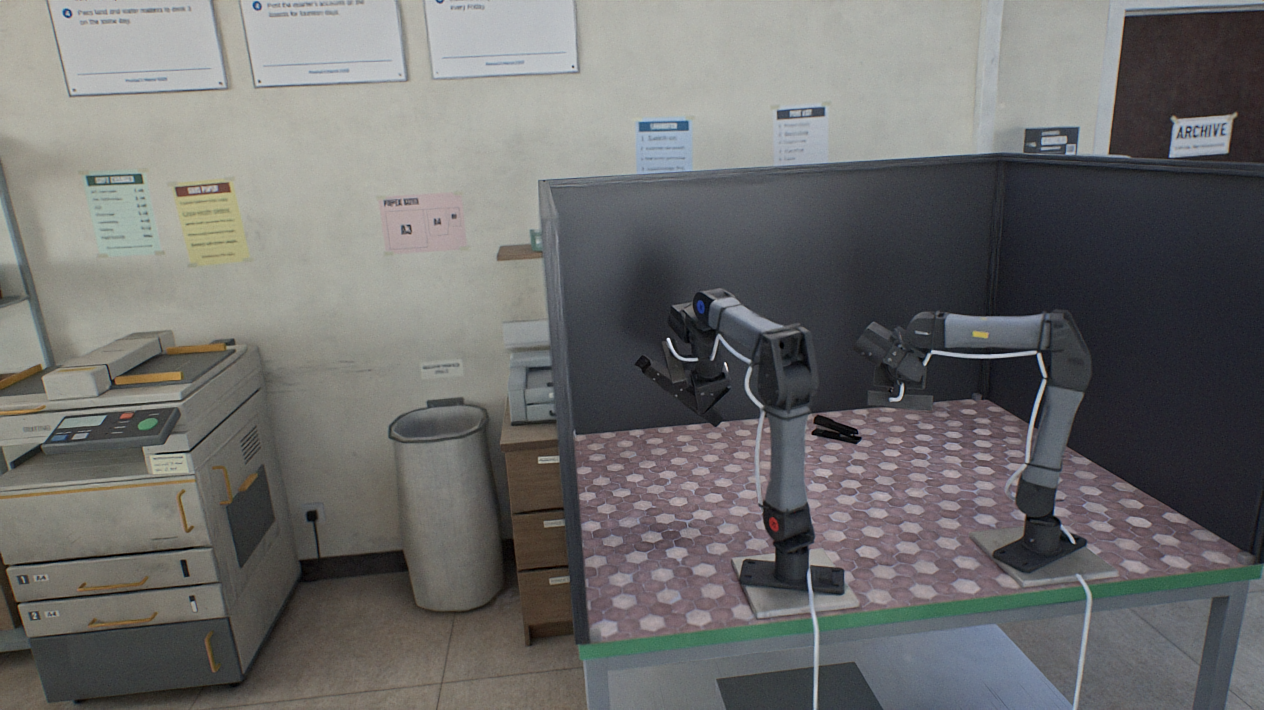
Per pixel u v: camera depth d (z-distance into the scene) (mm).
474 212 2863
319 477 3084
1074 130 2741
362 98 2717
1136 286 1687
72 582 2361
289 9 2608
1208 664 1520
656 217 2065
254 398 2789
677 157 2883
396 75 2699
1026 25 2884
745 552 1563
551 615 2669
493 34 2695
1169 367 1615
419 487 2749
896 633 1391
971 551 1523
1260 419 1415
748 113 2868
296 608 3014
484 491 2828
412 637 2801
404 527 2847
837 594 1387
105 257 2771
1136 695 2346
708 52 2794
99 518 2314
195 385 2357
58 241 2742
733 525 1670
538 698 2466
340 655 2724
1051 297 1976
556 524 2575
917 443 2032
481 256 2910
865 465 1921
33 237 2730
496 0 2667
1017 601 1390
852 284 2180
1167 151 3242
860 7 2805
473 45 2698
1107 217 1757
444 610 2904
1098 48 2935
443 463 2735
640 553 1580
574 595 1283
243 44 2631
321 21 2628
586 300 2104
